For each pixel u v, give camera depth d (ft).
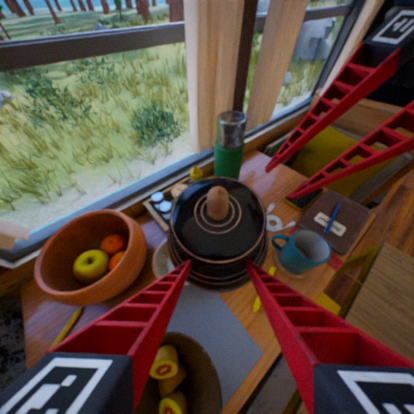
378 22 2.048
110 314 0.221
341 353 0.180
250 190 0.474
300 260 1.086
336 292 3.347
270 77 1.541
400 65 0.350
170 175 1.740
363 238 4.063
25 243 1.262
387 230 4.179
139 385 0.164
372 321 1.283
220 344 1.054
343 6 1.959
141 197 1.604
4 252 1.160
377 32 0.354
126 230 1.443
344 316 1.328
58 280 1.107
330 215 1.576
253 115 1.715
